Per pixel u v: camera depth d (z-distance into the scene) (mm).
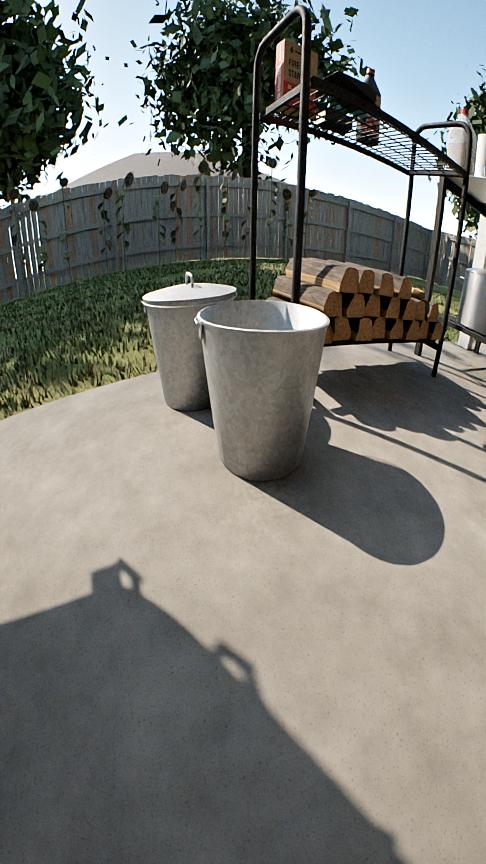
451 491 632
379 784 259
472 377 1310
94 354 1295
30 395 976
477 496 623
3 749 232
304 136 541
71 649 347
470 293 1134
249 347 469
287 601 434
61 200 4627
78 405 878
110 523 523
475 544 515
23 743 246
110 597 415
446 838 205
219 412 579
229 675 353
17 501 544
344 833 227
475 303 1122
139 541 499
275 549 504
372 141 798
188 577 455
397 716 313
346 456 710
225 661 366
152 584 440
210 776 267
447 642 378
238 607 424
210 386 575
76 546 477
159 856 203
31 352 1416
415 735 293
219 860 208
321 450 723
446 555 497
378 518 564
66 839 191
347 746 293
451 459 731
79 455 676
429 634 390
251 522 546
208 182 5947
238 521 546
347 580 462
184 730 300
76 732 274
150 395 920
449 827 213
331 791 259
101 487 594
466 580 455
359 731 304
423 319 1011
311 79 474
